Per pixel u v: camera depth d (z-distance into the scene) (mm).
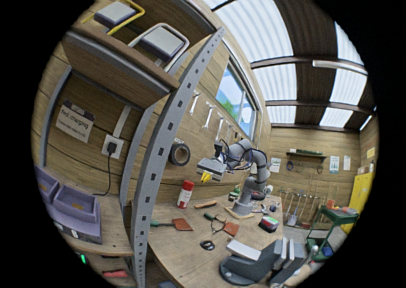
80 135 199
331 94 898
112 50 85
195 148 637
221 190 957
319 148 1746
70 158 157
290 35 627
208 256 183
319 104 1241
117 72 152
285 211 1811
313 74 934
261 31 838
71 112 153
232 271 104
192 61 221
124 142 356
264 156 549
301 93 1501
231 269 111
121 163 346
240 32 1000
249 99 1512
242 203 591
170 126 183
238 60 1036
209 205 622
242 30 954
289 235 973
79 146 197
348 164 774
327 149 1527
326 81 805
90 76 162
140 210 138
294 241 719
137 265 83
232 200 835
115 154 319
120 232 140
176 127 193
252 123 1695
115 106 312
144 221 140
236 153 582
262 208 741
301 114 2003
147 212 148
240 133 1105
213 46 250
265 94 2088
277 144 2767
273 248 109
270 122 2956
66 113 132
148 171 156
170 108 180
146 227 141
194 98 599
